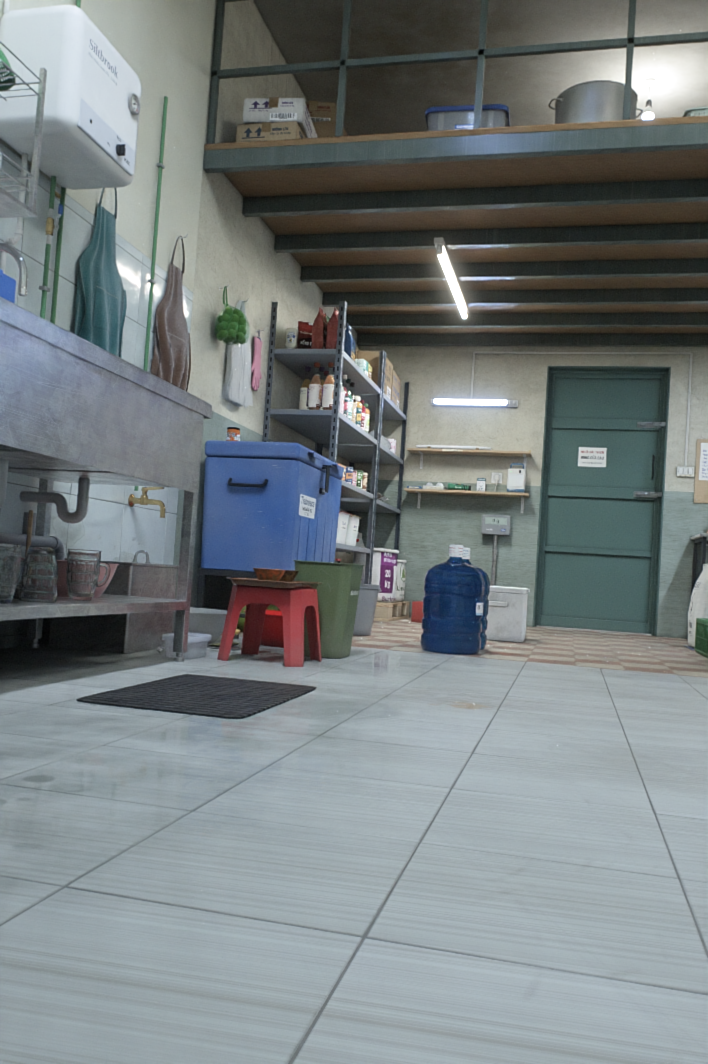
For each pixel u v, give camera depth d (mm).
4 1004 634
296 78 5418
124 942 750
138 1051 585
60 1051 578
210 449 4244
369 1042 616
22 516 2987
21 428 1947
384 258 5496
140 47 3577
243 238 4756
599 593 6890
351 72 5313
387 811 1222
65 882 878
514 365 6994
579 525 6952
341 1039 617
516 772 1530
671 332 6648
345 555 6422
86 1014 627
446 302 6028
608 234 4765
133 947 741
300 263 5685
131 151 2958
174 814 1138
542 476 6898
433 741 1769
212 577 4603
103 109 2780
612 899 932
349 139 4038
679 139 3689
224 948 751
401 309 6524
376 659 3403
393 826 1152
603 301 5777
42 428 2023
